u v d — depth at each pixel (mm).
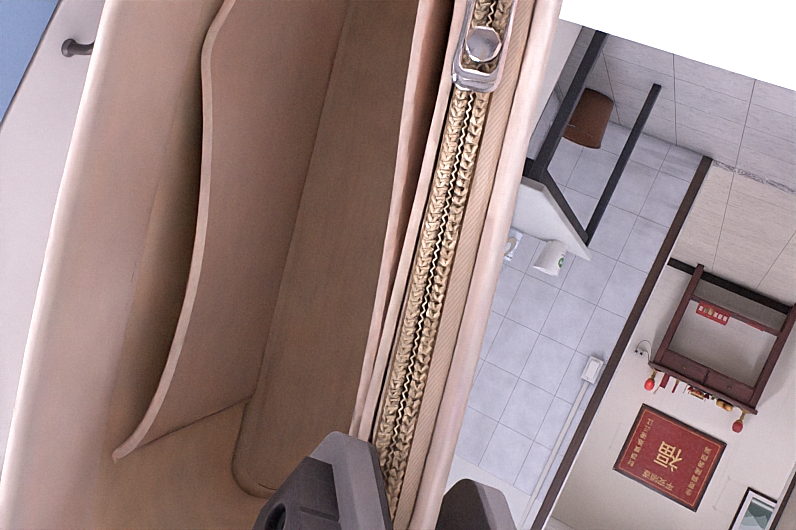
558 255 3304
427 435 141
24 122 911
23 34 865
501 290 4425
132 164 149
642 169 4290
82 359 146
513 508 4221
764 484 7452
